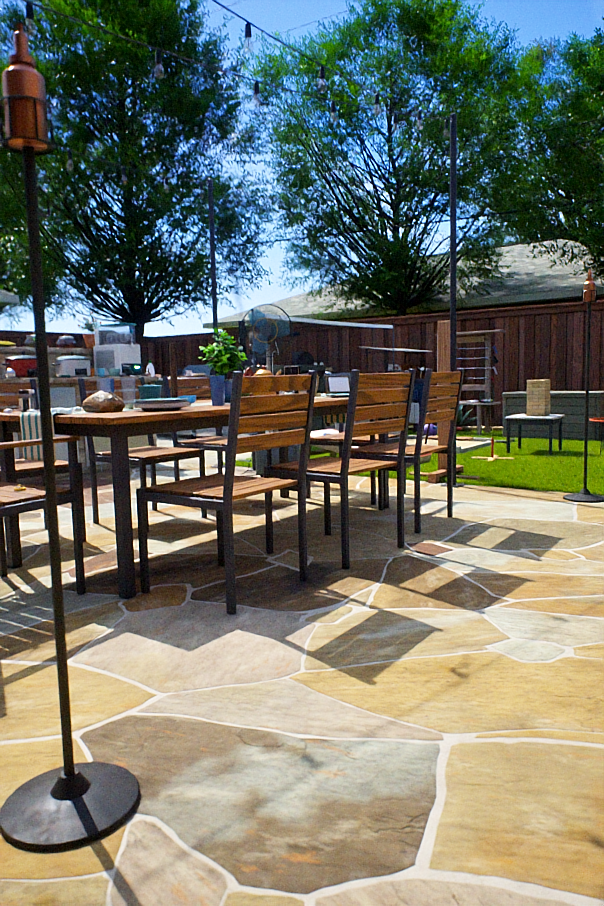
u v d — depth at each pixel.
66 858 1.247
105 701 1.855
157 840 1.290
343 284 18.460
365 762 1.533
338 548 3.437
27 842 1.273
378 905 1.119
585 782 1.438
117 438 2.645
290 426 2.701
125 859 1.241
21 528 4.093
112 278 15.992
